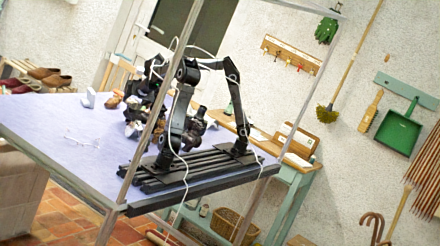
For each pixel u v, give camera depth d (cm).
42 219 374.9
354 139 374.8
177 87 255.1
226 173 295.3
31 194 342.0
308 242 385.5
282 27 391.1
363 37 362.2
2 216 331.3
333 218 383.6
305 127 388.2
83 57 462.7
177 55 211.1
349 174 377.4
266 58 397.2
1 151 307.2
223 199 417.1
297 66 386.3
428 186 352.2
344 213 380.3
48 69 465.9
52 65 476.5
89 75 461.1
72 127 274.7
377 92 361.4
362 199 374.8
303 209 392.0
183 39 209.7
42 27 478.8
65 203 403.2
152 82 279.3
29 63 479.7
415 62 356.3
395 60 361.2
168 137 253.4
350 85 373.9
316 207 388.1
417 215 360.8
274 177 399.6
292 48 387.0
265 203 403.5
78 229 380.5
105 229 230.5
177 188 259.3
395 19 359.9
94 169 244.9
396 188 365.3
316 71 381.0
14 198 332.4
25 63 474.5
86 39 460.6
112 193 232.2
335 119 372.7
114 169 252.1
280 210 370.6
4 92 324.2
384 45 363.5
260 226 406.1
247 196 409.0
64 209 395.6
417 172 354.5
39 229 363.9
